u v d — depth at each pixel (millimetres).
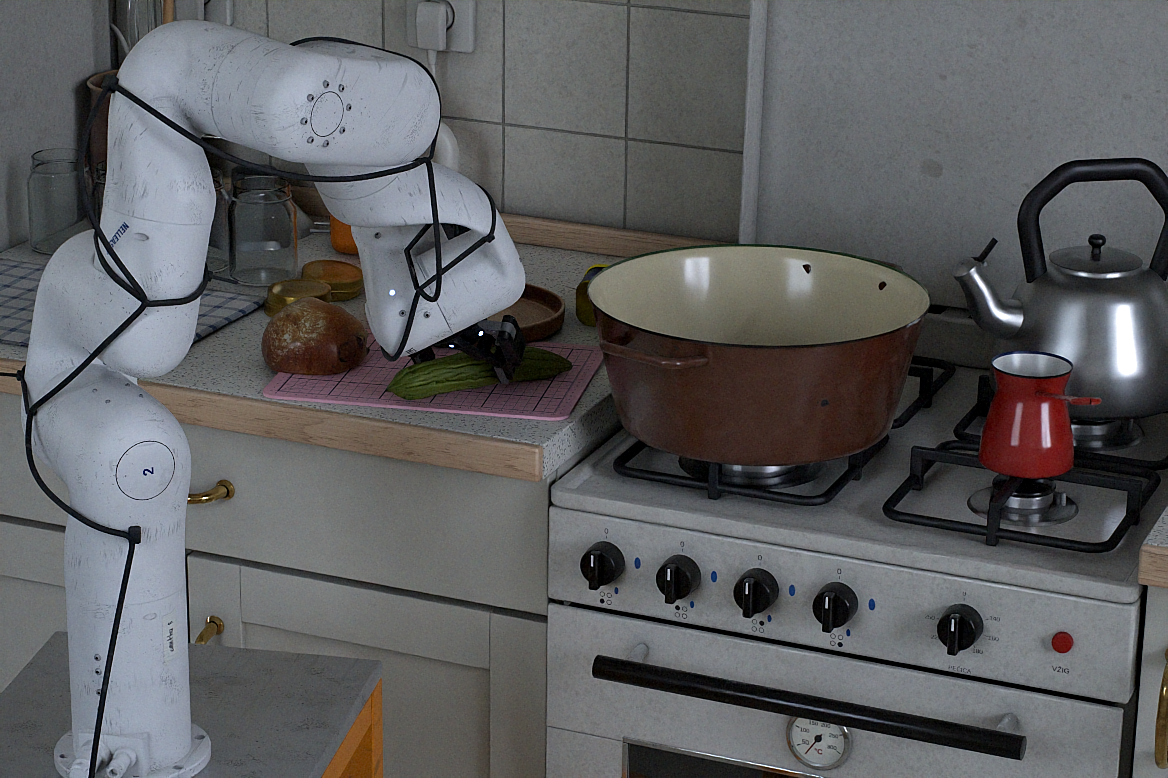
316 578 2838
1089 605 2497
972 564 2527
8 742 2379
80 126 3345
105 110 3289
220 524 2859
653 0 3148
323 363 2818
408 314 2487
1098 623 2498
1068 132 2947
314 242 3272
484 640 2776
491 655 2777
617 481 2714
